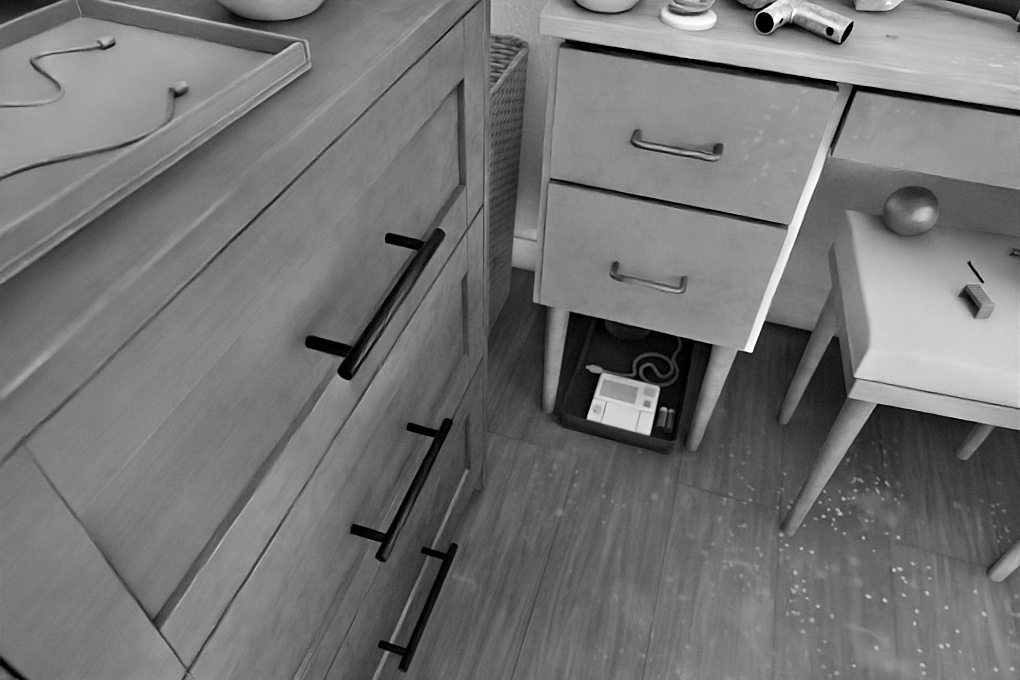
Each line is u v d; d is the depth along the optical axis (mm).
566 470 1276
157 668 406
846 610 1106
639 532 1191
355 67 454
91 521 338
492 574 1126
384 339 625
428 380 805
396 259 629
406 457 793
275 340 462
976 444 1293
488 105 755
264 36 444
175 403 366
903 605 1115
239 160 368
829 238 1410
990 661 1057
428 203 673
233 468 449
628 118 874
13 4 508
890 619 1098
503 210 1357
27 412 264
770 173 866
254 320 432
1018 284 970
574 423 1322
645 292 1045
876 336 883
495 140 1178
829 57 752
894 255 1007
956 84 731
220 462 433
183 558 419
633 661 1037
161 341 344
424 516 928
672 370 1451
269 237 413
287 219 427
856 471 1299
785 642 1066
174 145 359
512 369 1451
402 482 778
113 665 367
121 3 470
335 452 579
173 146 359
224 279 381
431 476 885
